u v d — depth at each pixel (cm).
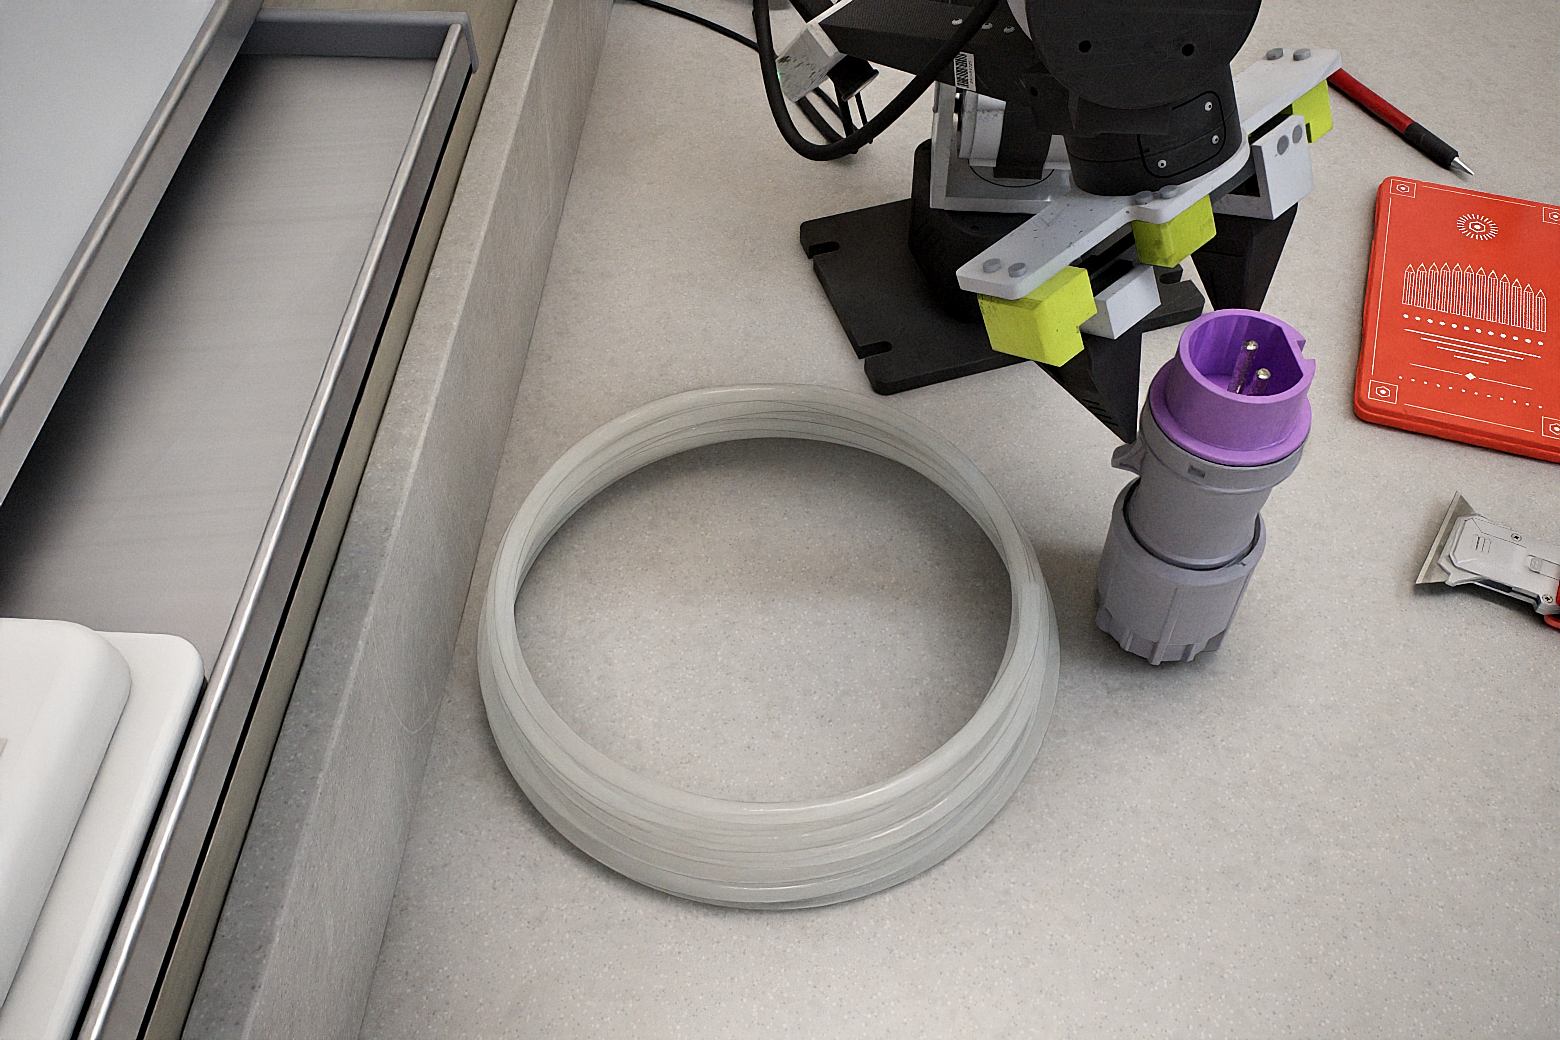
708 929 53.3
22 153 29.4
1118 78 35.9
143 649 26.2
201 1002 41.8
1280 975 51.9
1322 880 54.2
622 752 58.1
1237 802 56.3
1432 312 71.7
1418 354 69.9
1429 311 71.7
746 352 72.3
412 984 52.2
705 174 81.3
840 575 63.5
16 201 29.2
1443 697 59.1
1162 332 72.8
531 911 53.9
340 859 48.2
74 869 23.5
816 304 74.5
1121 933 53.0
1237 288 51.0
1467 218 76.1
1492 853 54.8
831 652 61.0
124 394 32.2
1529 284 72.9
